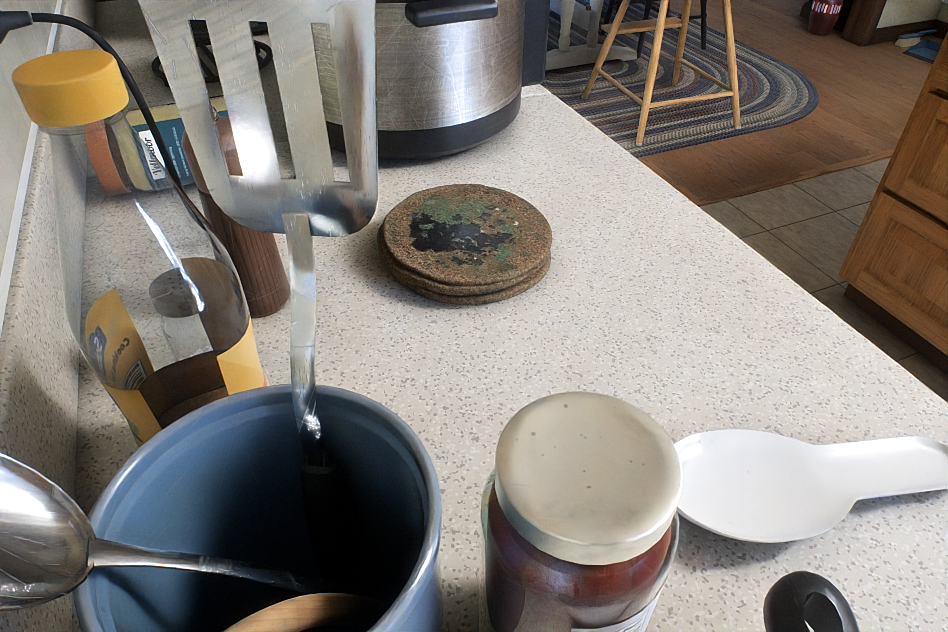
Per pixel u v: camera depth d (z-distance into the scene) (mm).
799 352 535
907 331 1853
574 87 3253
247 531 327
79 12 1026
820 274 2113
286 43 204
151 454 259
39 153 585
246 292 545
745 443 456
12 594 196
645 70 3426
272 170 234
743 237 2271
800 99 3158
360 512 336
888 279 1767
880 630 365
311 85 212
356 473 312
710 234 664
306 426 278
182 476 276
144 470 258
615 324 561
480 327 558
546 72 3397
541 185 737
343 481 306
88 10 1136
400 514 310
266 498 321
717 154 2733
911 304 1719
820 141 2832
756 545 405
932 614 372
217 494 298
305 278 258
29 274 461
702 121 2961
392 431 271
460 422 480
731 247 647
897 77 3405
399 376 514
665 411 488
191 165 476
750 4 4363
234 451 291
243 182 239
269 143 227
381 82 693
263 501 321
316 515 311
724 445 455
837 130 2916
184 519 286
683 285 601
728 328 557
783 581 234
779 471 441
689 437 453
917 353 1837
